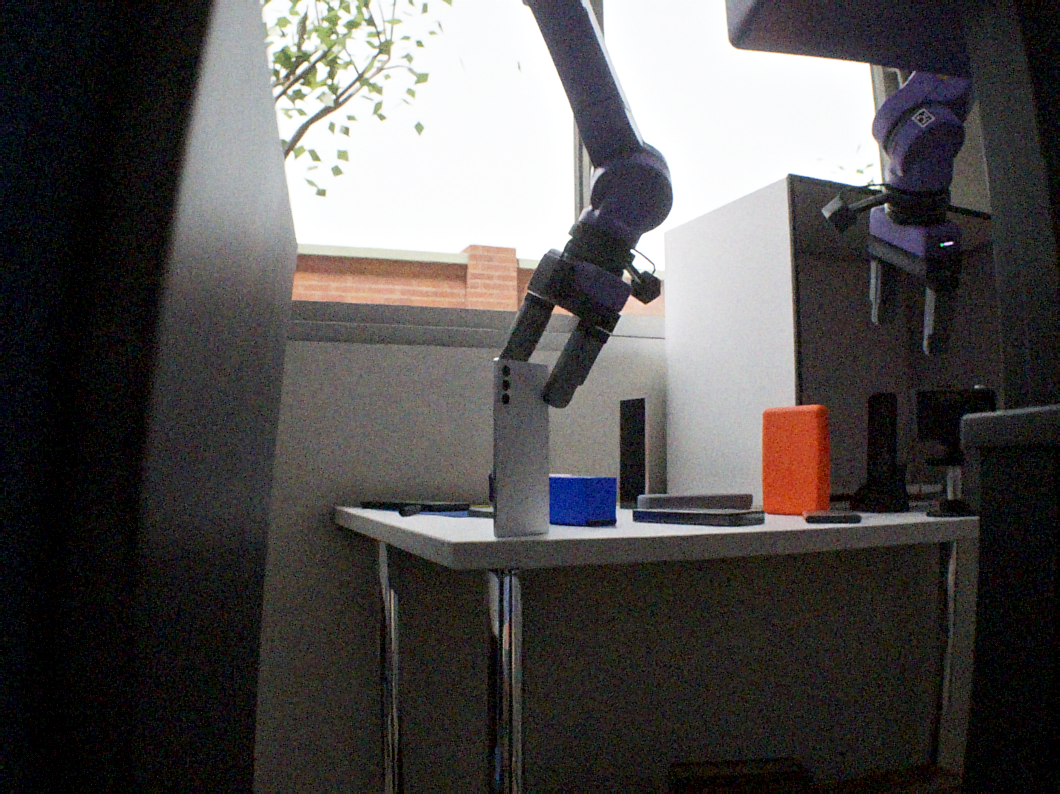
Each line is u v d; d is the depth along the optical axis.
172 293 0.187
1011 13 0.363
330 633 1.399
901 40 0.574
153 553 0.191
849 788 1.499
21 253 0.165
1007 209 0.388
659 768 1.572
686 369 1.501
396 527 0.995
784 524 0.974
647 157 0.855
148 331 0.175
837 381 1.680
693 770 1.311
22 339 0.168
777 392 1.262
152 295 0.176
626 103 0.870
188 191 0.189
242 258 0.297
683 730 1.591
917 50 0.586
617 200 0.860
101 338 0.170
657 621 1.583
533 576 1.513
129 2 0.189
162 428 0.191
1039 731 0.329
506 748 0.847
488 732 0.854
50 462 0.180
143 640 0.184
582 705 1.530
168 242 0.179
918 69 0.618
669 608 1.592
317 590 1.396
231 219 0.260
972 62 0.406
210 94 0.196
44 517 0.178
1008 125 0.380
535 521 0.865
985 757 0.370
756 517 0.982
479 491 1.490
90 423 0.169
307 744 1.375
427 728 1.440
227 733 0.370
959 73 0.616
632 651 1.565
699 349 1.463
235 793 0.414
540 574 1.517
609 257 0.870
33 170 0.166
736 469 1.356
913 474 1.731
